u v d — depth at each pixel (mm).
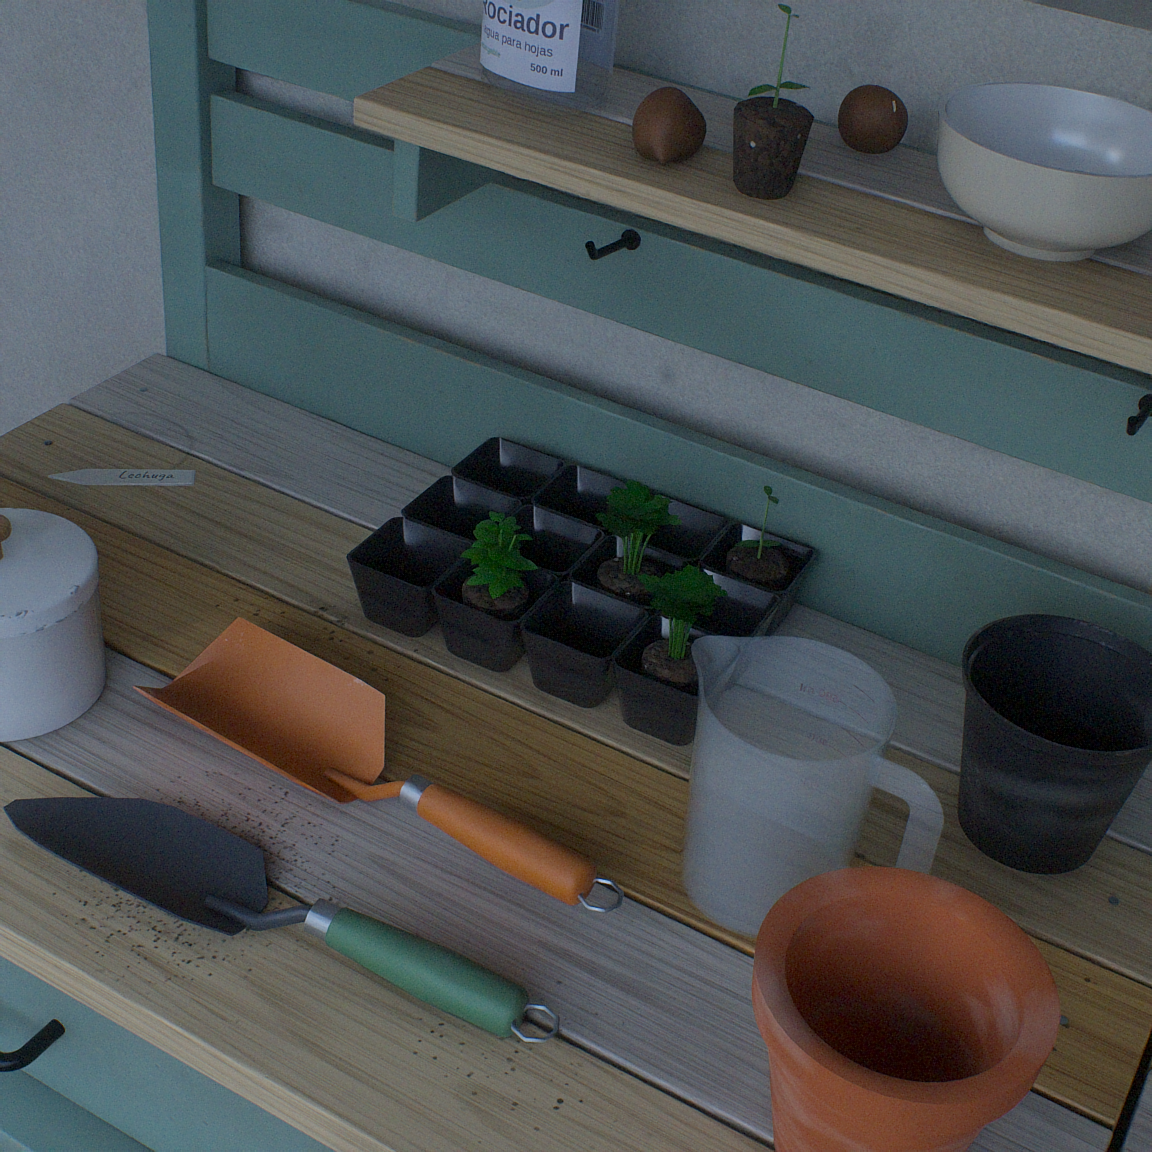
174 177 1251
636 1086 803
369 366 1241
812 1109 711
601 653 1058
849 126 942
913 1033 789
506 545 1028
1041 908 926
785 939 735
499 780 970
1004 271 838
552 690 1029
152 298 1415
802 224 863
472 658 1049
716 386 1174
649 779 983
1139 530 1065
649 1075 810
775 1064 729
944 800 991
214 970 837
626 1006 842
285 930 862
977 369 1013
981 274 833
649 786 978
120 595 1080
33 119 1388
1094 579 1036
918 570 1085
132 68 1308
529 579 1065
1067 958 897
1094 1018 864
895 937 775
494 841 882
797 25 1025
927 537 1070
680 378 1186
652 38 1077
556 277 1136
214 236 1277
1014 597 1058
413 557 1099
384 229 1191
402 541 1099
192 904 860
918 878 769
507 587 1031
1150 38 927
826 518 1102
